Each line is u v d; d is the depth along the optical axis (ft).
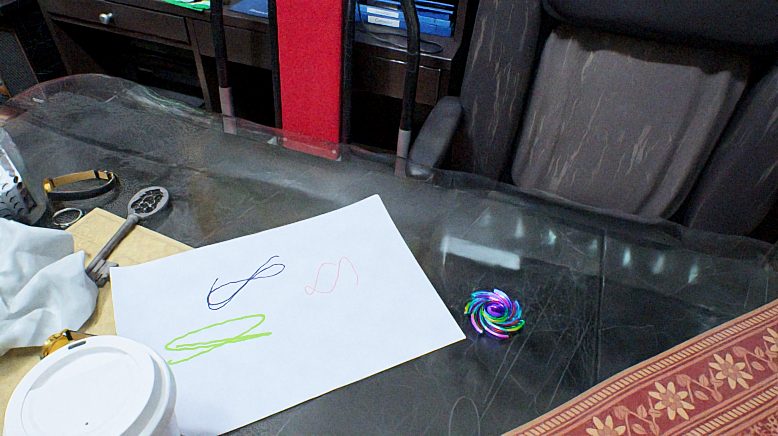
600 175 3.073
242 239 1.850
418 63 3.049
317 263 1.789
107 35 4.825
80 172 2.022
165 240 1.827
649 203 3.114
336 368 1.497
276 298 1.661
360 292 1.706
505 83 2.864
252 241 1.848
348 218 1.950
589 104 2.869
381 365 1.513
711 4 2.318
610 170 3.042
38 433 0.913
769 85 2.494
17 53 5.067
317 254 1.819
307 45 3.185
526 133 3.092
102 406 0.955
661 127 2.826
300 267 1.771
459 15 3.355
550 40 2.774
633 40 2.634
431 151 2.683
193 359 1.490
